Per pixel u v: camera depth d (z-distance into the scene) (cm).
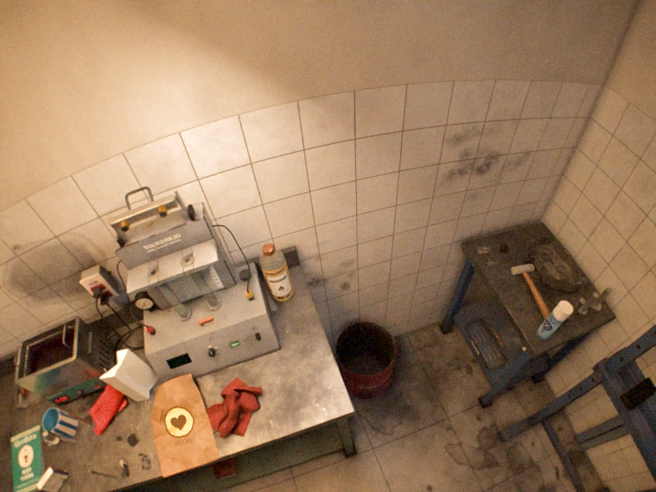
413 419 189.5
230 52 58.6
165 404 94.4
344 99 79.2
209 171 81.5
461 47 75.1
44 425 83.8
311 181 98.2
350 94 78.5
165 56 53.2
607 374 117.7
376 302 171.6
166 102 61.6
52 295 86.5
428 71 79.2
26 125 47.9
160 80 56.9
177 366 97.1
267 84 68.4
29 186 58.5
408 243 141.7
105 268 89.9
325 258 130.3
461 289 176.4
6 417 90.3
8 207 58.8
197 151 75.3
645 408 113.4
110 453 89.1
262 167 87.5
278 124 78.5
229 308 100.2
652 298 114.6
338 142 90.0
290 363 106.4
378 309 178.2
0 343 87.9
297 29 59.7
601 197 122.5
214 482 153.1
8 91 40.4
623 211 114.8
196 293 99.7
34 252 72.4
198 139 72.8
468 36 72.7
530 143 114.7
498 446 182.6
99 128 58.3
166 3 44.3
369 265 144.5
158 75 55.8
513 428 182.6
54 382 83.9
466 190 126.2
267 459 160.2
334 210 111.7
